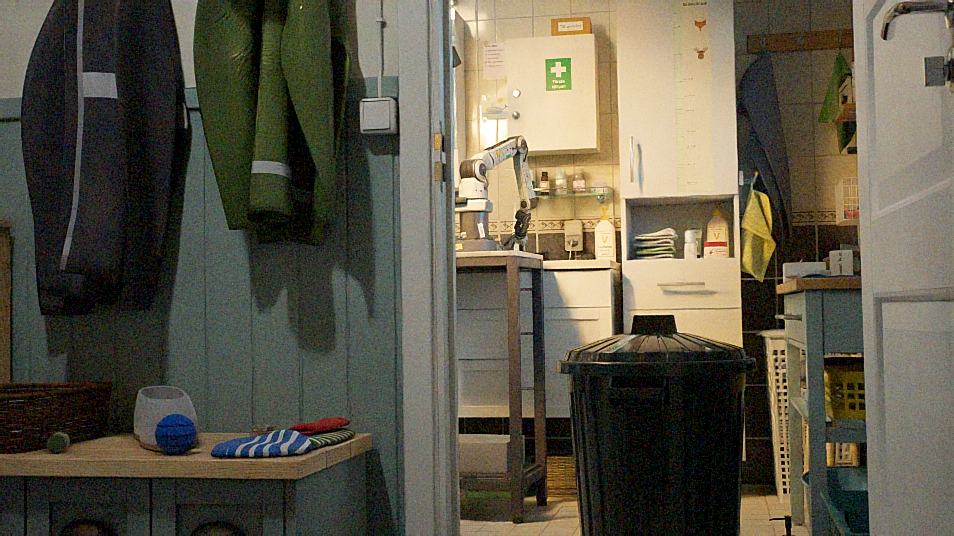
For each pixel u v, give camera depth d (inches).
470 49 188.97
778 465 161.63
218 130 85.18
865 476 139.20
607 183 181.07
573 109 178.89
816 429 113.06
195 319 90.33
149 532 73.85
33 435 78.42
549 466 170.41
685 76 168.30
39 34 90.14
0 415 76.92
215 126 85.13
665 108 168.70
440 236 86.73
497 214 187.03
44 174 90.24
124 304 86.14
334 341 88.06
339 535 79.99
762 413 177.68
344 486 81.33
